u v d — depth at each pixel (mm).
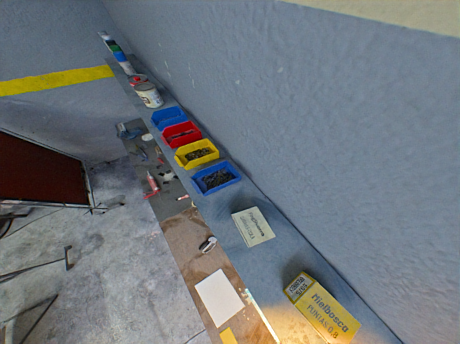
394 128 129
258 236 399
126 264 1713
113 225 1955
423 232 160
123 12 702
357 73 128
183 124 665
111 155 2446
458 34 82
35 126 1548
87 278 1638
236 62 248
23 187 1236
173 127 654
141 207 2094
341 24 118
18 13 929
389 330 345
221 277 991
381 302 314
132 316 1469
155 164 1519
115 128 2010
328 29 126
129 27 789
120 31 1150
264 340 834
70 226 1946
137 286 1601
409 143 126
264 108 258
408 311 258
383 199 175
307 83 169
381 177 162
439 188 127
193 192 539
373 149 152
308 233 422
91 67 1322
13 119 1409
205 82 398
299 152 250
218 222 480
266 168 398
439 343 241
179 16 311
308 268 411
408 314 263
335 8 116
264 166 401
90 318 1460
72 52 1186
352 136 162
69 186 1658
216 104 424
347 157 182
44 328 1420
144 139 1692
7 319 1438
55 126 1638
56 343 1366
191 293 948
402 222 173
